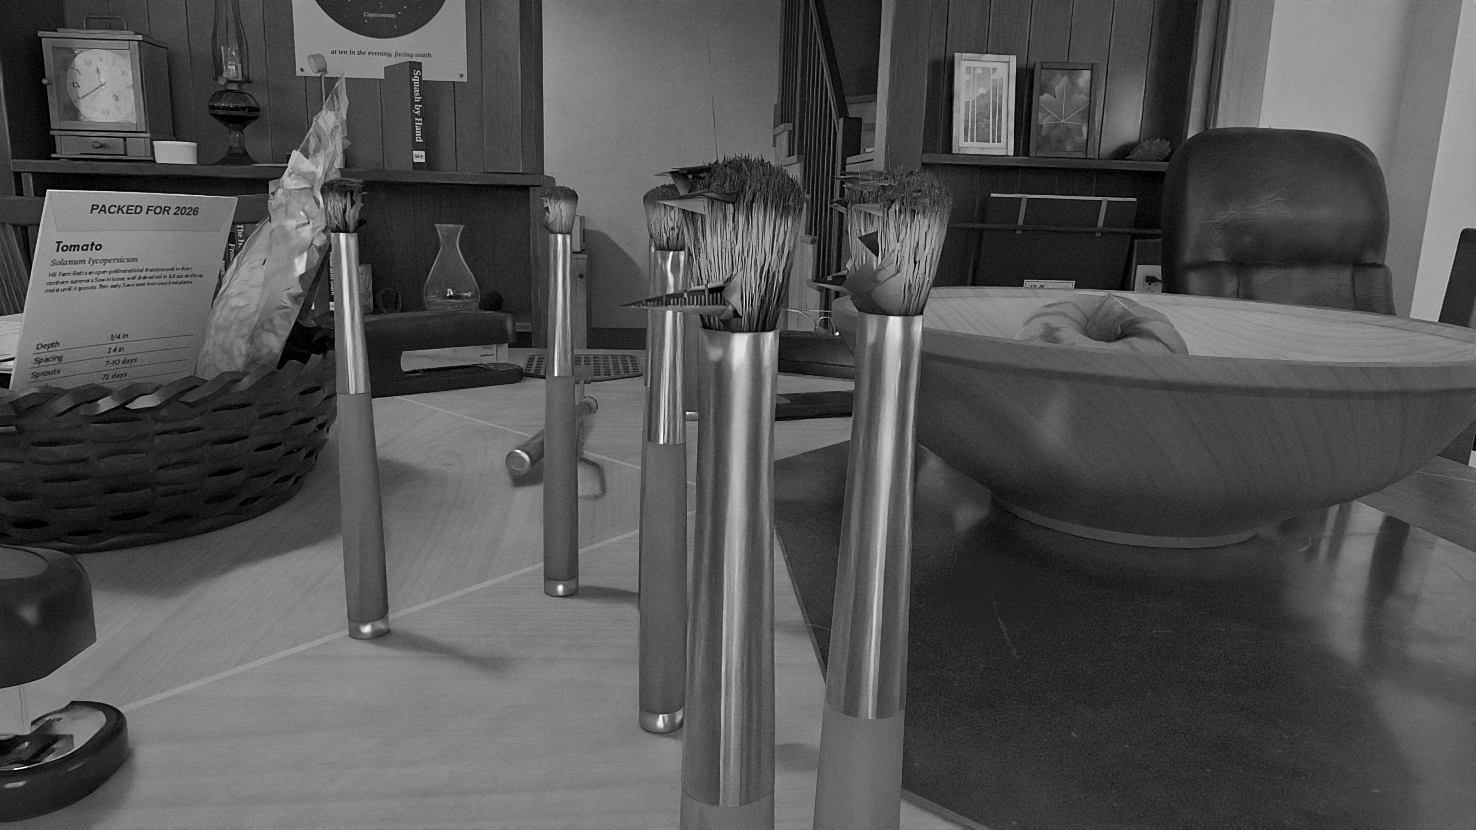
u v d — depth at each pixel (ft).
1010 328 1.981
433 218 8.202
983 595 1.221
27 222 3.280
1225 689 0.994
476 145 8.239
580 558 1.330
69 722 0.809
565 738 0.884
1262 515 1.289
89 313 1.217
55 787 0.747
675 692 0.890
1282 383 1.076
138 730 0.874
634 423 2.145
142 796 0.779
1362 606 1.219
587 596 1.203
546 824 0.761
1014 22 7.727
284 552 1.318
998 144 7.609
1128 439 1.178
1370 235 6.424
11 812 0.733
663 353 0.826
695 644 0.334
